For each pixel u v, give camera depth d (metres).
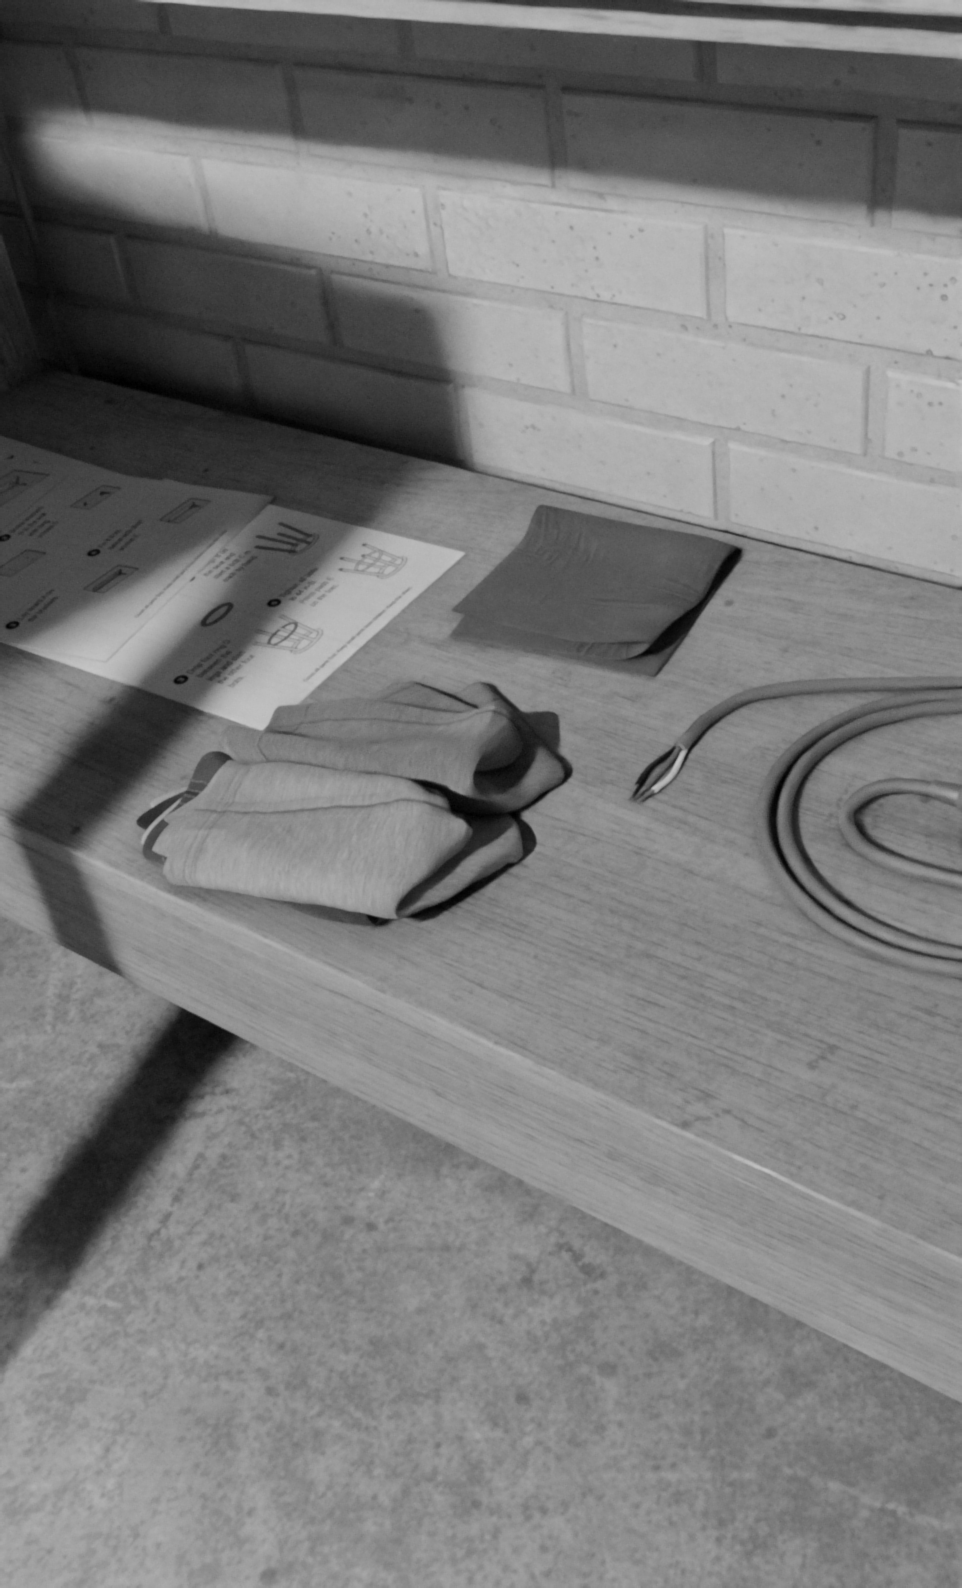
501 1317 0.947
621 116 1.034
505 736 0.903
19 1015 1.185
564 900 0.851
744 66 0.967
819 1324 0.758
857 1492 0.844
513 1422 0.897
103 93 1.295
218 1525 0.873
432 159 1.142
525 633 1.031
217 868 0.864
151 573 1.151
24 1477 0.908
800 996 0.781
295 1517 0.871
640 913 0.837
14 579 1.168
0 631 1.117
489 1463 0.881
